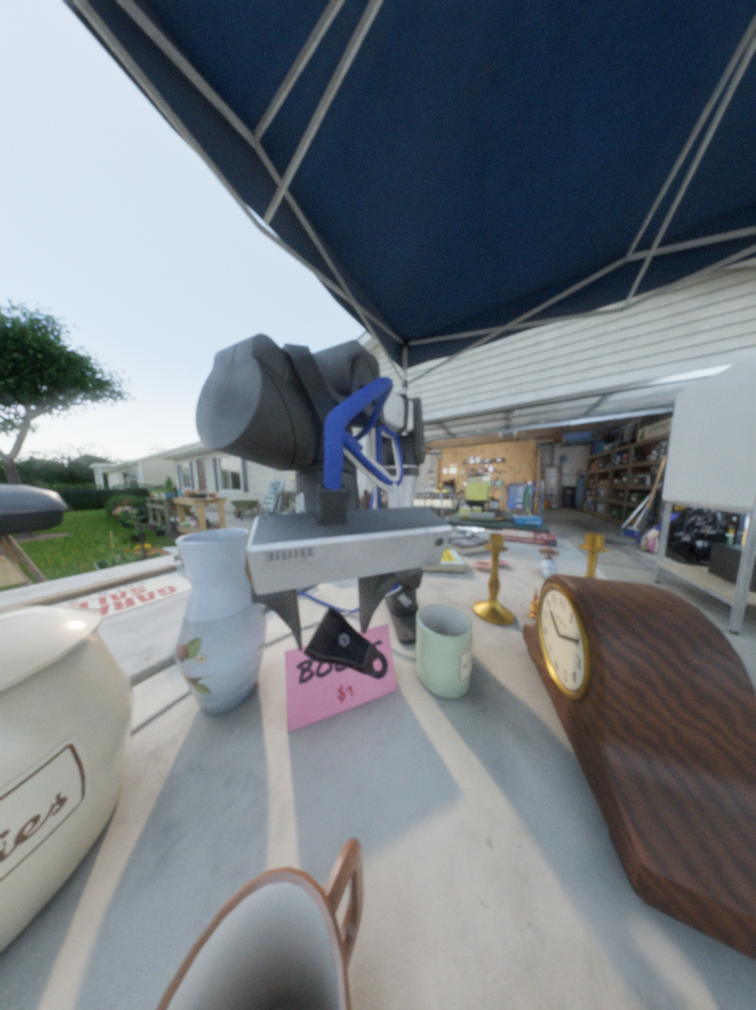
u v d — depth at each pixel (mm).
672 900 135
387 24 572
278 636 409
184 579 675
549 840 175
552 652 267
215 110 602
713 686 160
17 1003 122
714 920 128
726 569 1646
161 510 5244
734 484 1394
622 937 138
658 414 4552
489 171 896
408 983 126
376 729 256
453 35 619
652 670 173
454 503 5343
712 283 1953
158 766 225
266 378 107
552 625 269
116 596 575
